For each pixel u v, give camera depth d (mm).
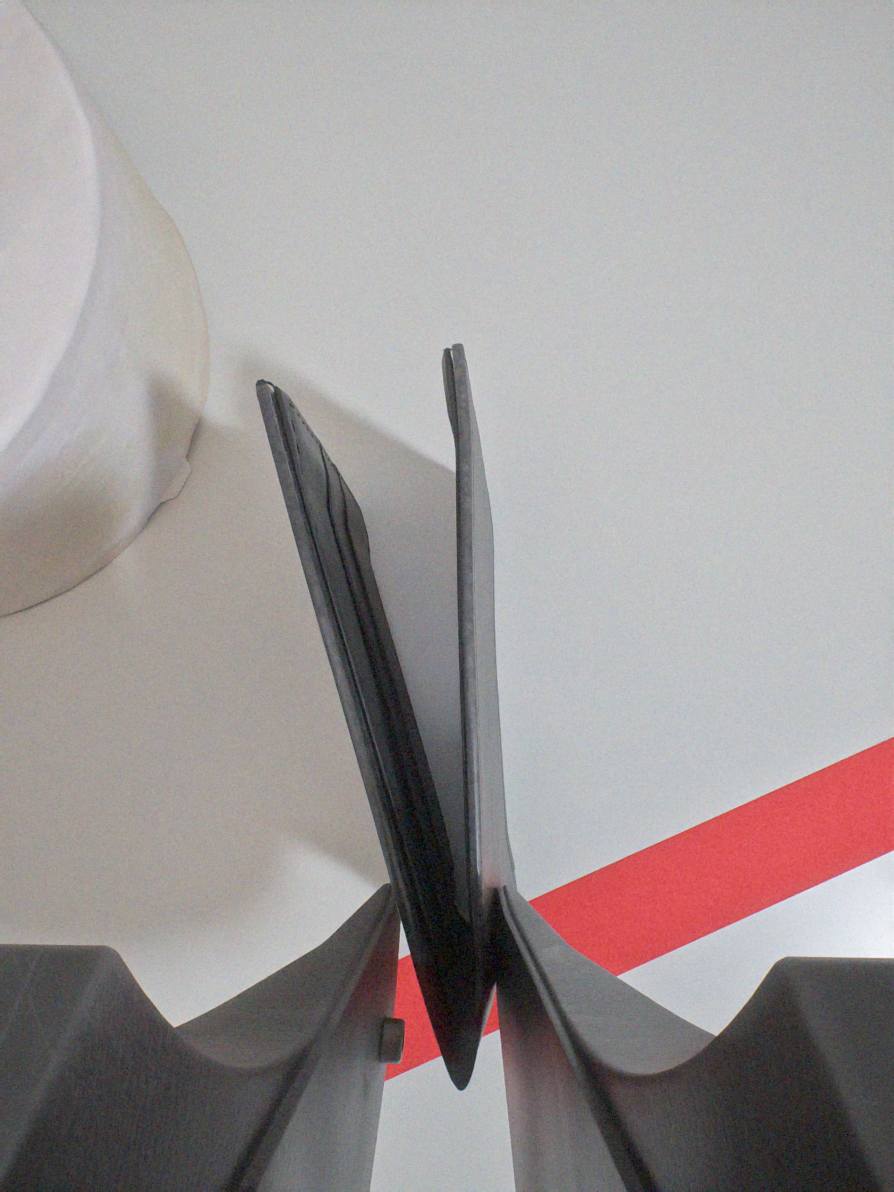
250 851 203
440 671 207
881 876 197
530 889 200
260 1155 52
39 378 149
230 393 219
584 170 224
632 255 221
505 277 221
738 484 211
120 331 167
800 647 205
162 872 203
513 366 218
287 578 212
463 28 231
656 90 227
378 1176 192
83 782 206
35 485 164
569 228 222
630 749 203
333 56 231
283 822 204
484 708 132
